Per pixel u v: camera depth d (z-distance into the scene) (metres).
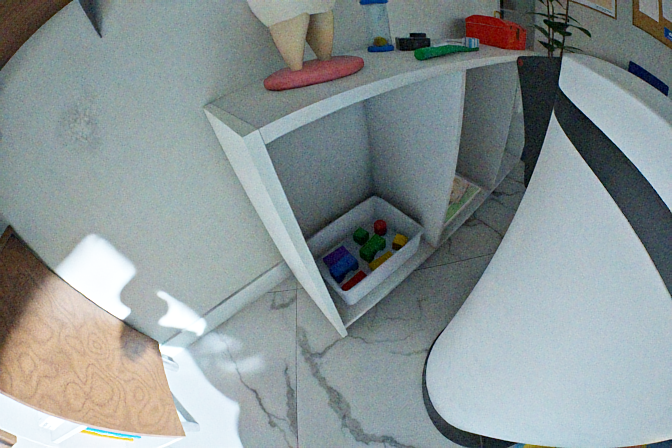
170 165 0.412
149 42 0.243
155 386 0.452
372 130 0.631
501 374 0.169
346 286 0.657
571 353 0.083
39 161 0.197
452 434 0.406
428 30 0.554
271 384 0.599
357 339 0.648
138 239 0.442
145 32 0.225
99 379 0.283
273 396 0.574
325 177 0.664
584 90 0.059
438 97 0.389
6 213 0.160
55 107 0.179
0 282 0.117
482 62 0.326
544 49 1.132
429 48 0.294
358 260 0.731
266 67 0.412
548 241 0.116
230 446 0.475
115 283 0.444
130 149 0.337
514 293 0.161
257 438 0.491
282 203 0.266
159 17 0.222
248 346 0.690
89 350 0.304
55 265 0.301
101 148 0.293
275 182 0.245
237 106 0.286
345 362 0.611
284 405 0.553
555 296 0.104
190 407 0.562
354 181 0.744
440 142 0.460
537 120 0.192
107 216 0.365
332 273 0.674
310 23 0.253
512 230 0.195
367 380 0.565
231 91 0.404
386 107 0.528
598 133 0.057
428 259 0.768
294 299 0.775
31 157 0.178
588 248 0.075
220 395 0.588
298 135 0.536
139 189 0.391
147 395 0.397
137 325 0.546
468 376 0.250
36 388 0.111
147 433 0.301
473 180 0.855
